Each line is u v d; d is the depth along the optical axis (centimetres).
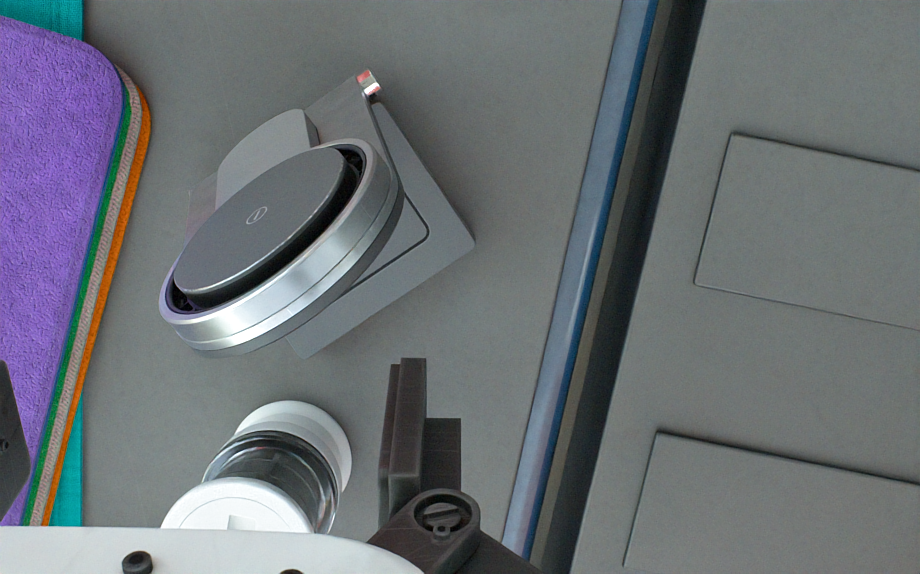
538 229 35.5
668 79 38.3
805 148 34.8
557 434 38.0
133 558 11.4
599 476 37.4
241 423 36.5
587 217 35.8
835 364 36.5
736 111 35.0
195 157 35.3
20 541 11.9
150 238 35.8
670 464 36.9
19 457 19.3
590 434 39.6
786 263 35.5
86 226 34.8
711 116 35.0
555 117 34.8
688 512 37.2
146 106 34.8
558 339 36.6
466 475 37.2
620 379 36.8
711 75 34.8
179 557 11.7
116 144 34.7
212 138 35.2
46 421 36.3
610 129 35.3
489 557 14.5
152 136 35.2
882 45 34.5
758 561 37.5
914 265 35.4
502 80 34.6
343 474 36.4
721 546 37.4
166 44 34.6
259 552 11.8
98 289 35.6
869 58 34.5
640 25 34.7
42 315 35.3
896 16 34.3
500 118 34.8
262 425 33.4
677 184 35.5
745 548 37.4
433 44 34.4
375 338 36.3
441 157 35.1
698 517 37.3
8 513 36.7
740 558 37.5
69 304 35.2
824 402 36.7
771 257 35.5
